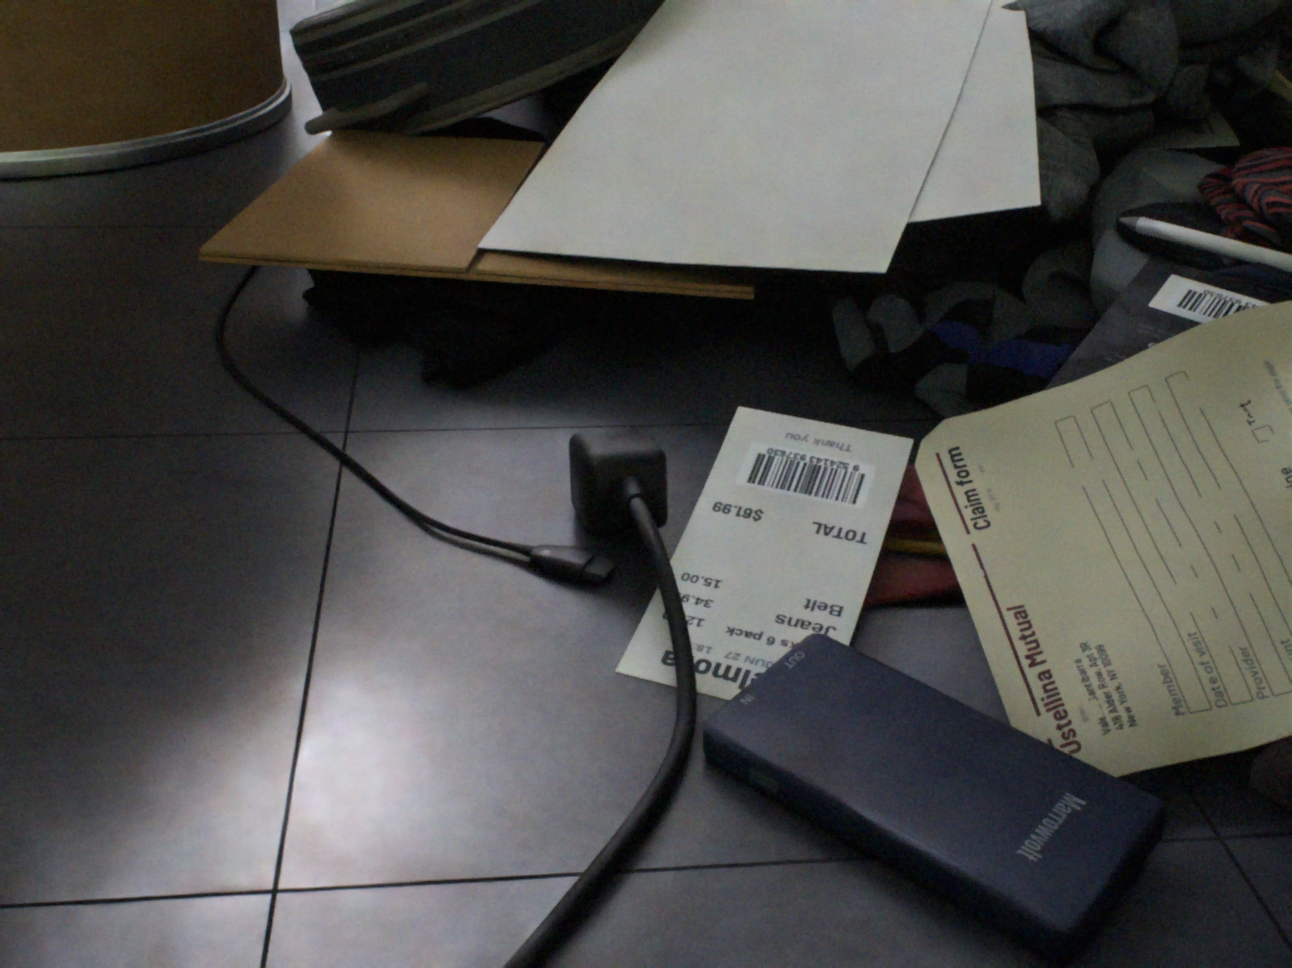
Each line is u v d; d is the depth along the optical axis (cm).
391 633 54.8
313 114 119.4
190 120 107.5
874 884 44.0
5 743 48.4
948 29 88.2
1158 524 52.3
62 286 84.4
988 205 71.7
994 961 41.5
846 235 71.8
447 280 76.4
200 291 84.4
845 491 59.9
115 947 40.9
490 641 54.5
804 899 43.4
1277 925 43.1
